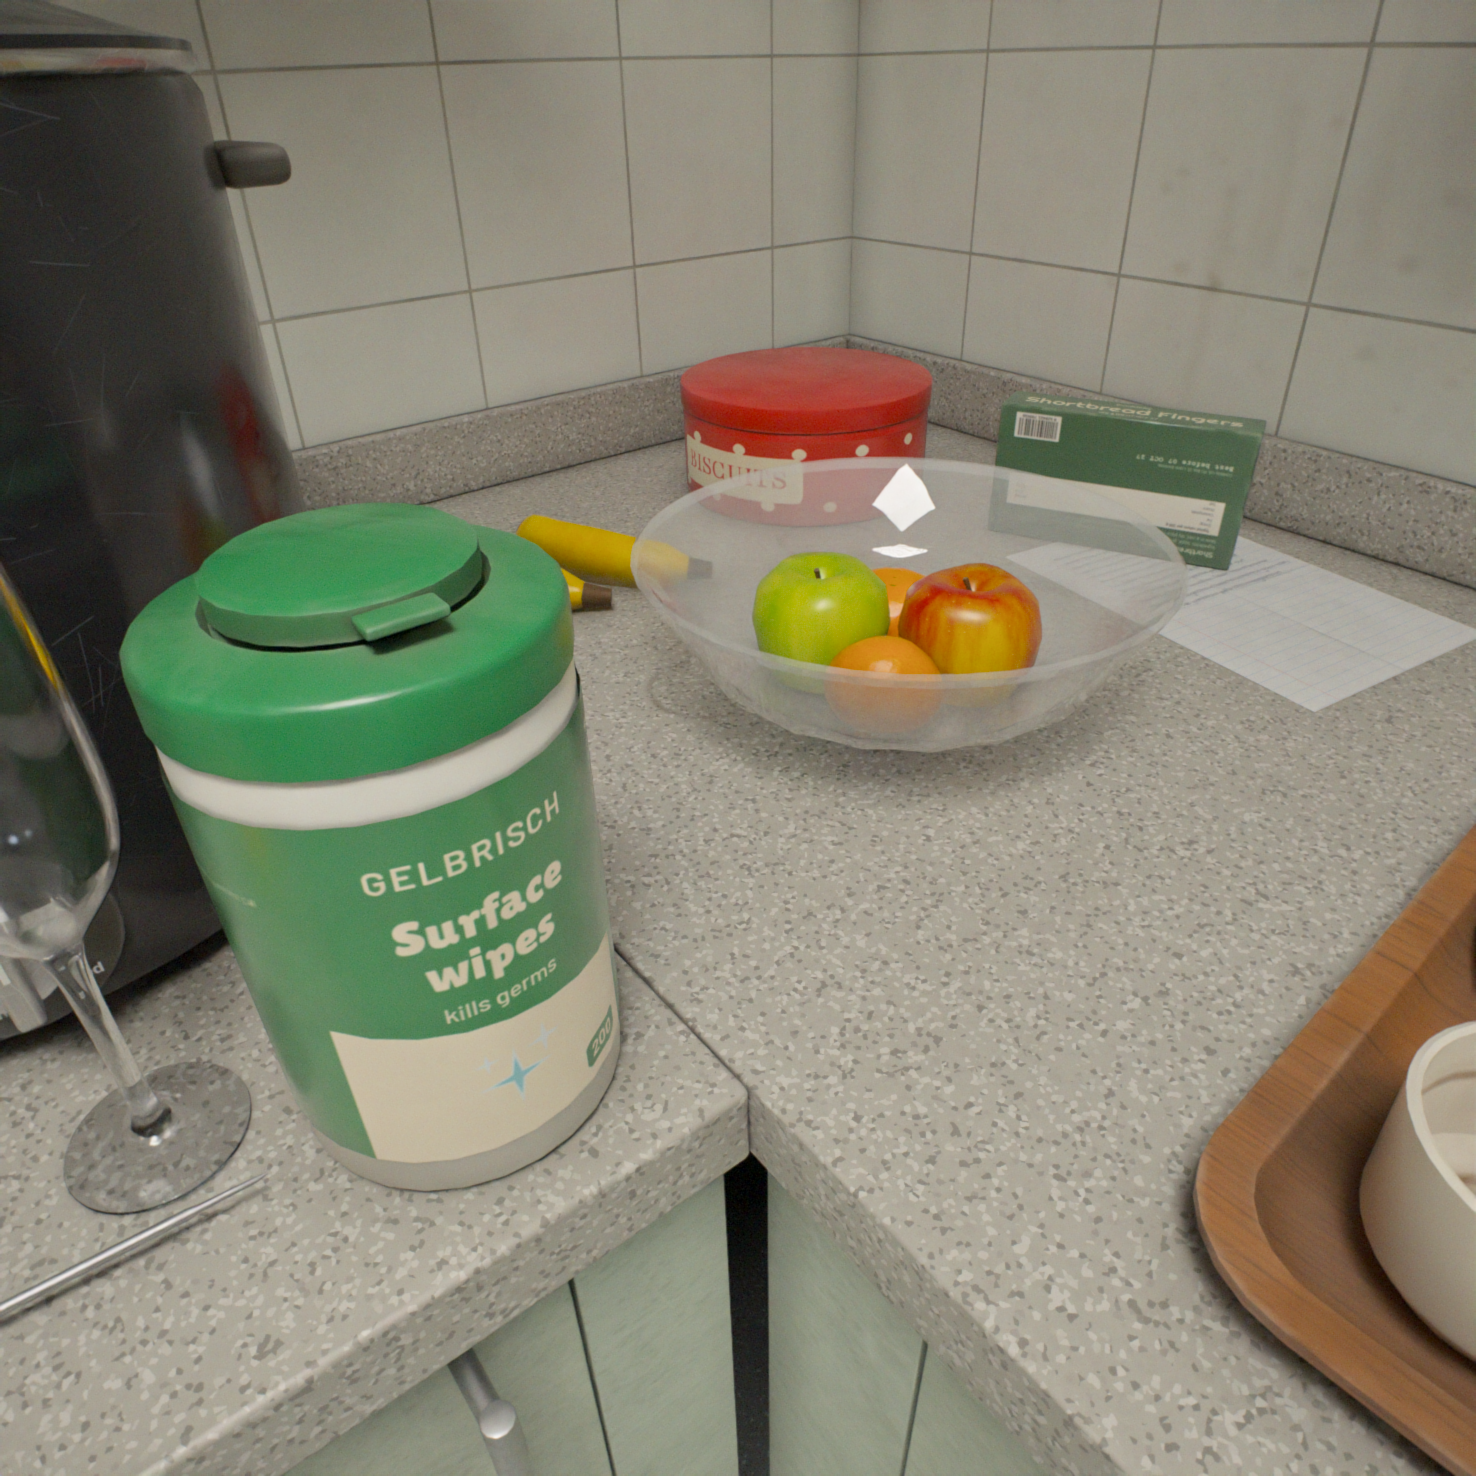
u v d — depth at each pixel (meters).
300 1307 0.283
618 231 0.829
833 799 0.476
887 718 0.478
